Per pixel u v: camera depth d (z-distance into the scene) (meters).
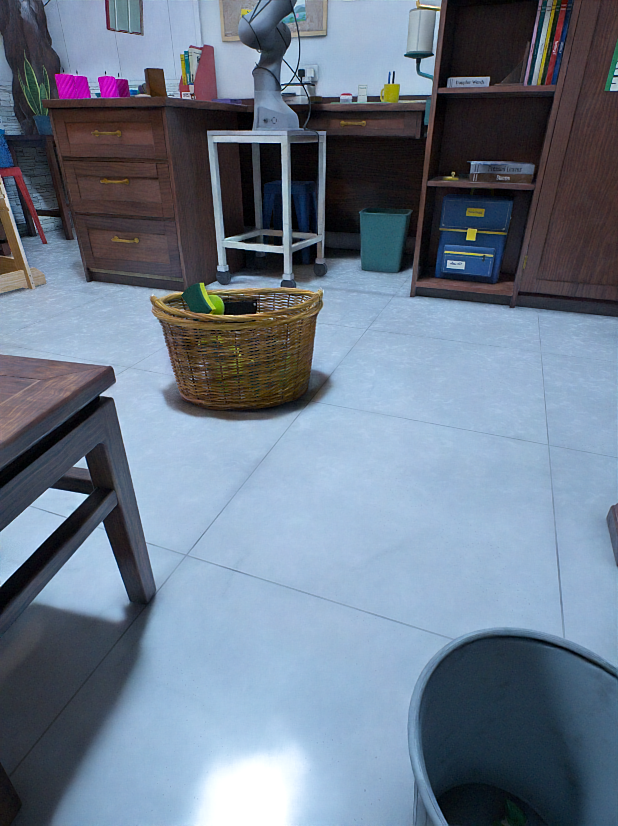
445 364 1.541
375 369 1.507
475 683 0.473
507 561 0.832
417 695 0.401
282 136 1.899
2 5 2.862
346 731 0.595
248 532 0.890
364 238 2.494
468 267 2.092
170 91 3.007
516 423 1.229
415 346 1.671
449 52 1.883
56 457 0.515
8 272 2.288
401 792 0.540
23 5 2.877
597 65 1.603
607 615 0.739
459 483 1.017
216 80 2.893
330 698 0.629
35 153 3.393
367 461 1.084
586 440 1.162
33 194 3.434
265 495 0.981
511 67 1.914
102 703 0.623
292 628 0.718
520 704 0.485
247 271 2.568
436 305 2.071
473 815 0.518
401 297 2.170
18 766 0.561
